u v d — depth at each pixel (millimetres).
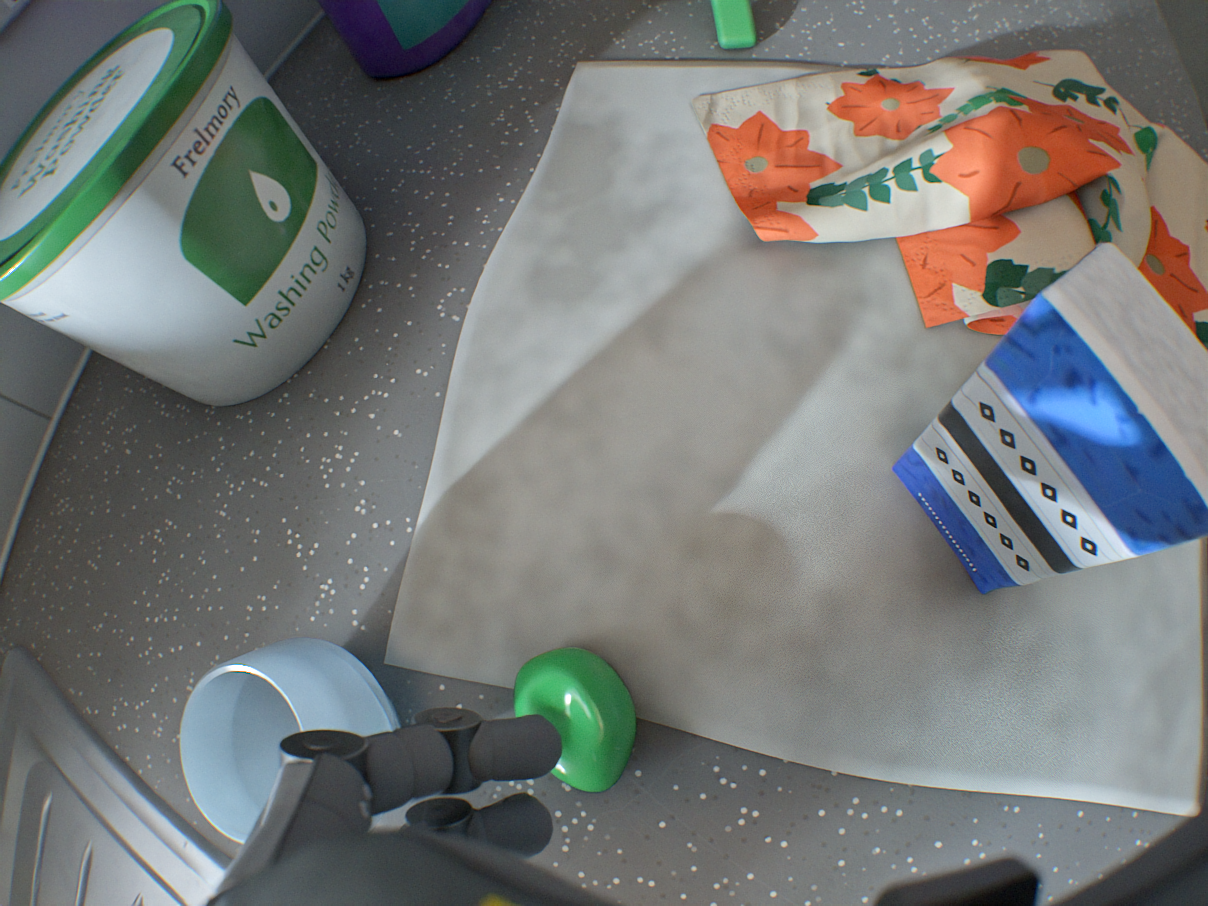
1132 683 140
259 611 219
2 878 206
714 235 225
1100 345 78
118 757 212
